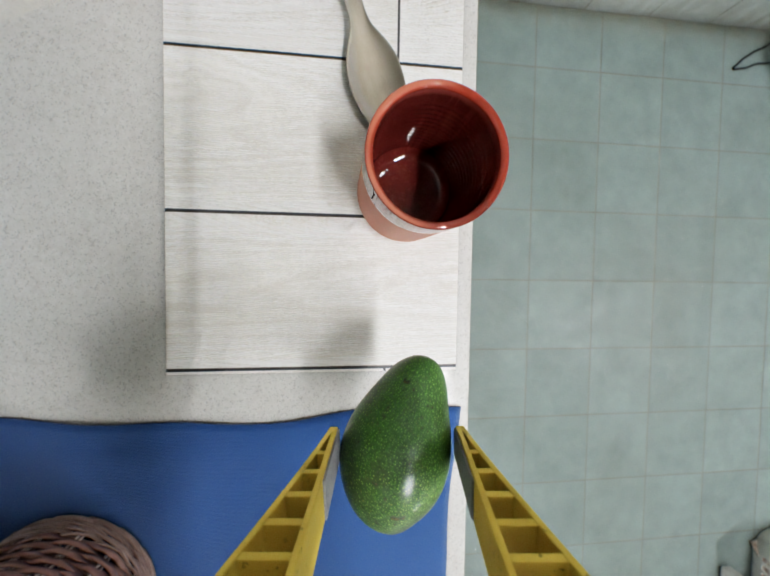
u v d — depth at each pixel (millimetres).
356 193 284
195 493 279
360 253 286
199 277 272
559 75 1224
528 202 1229
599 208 1262
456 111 205
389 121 207
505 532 117
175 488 277
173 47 264
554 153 1233
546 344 1258
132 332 270
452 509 307
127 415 272
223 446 278
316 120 278
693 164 1299
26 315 261
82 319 266
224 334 276
